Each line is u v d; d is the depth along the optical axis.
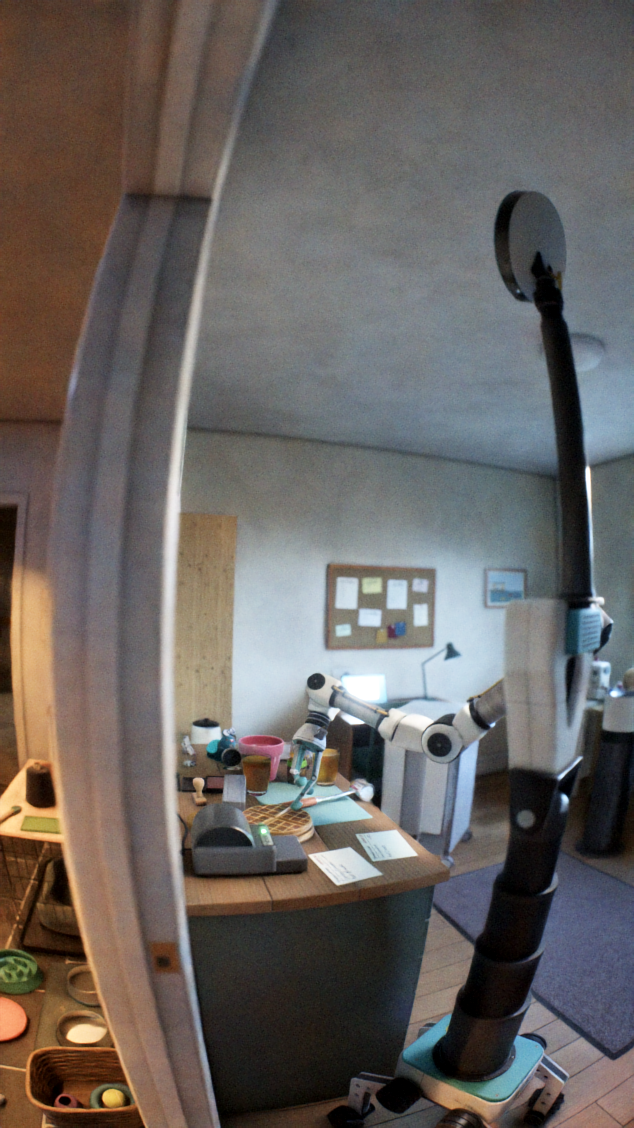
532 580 4.135
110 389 0.497
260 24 0.277
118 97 0.755
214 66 0.327
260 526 3.491
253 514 3.484
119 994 0.429
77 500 0.491
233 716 3.322
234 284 1.694
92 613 0.476
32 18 0.450
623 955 1.216
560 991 1.117
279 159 1.049
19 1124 0.440
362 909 0.840
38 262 1.395
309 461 3.633
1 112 0.690
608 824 2.150
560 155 0.895
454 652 3.409
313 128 0.930
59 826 1.416
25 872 1.821
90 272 1.519
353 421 3.234
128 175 0.494
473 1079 0.563
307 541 3.579
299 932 0.799
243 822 0.927
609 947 1.299
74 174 1.002
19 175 0.943
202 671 2.345
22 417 2.994
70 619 0.479
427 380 2.527
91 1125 0.500
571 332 1.836
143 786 0.483
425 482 3.894
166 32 0.270
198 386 2.680
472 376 2.425
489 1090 0.523
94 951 0.432
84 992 1.054
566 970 1.234
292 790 1.401
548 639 0.658
